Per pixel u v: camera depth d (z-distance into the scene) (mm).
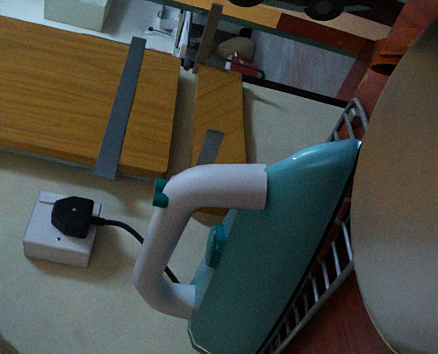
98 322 554
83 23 4404
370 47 2047
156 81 851
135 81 831
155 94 823
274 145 892
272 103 991
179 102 901
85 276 592
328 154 347
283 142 907
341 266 377
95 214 620
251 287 409
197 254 666
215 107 871
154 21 4909
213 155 633
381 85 372
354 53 2152
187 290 494
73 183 691
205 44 934
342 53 2154
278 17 2036
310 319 395
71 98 753
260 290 409
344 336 349
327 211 364
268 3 239
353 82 2152
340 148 345
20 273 568
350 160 347
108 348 536
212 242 427
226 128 836
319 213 365
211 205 373
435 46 189
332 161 348
